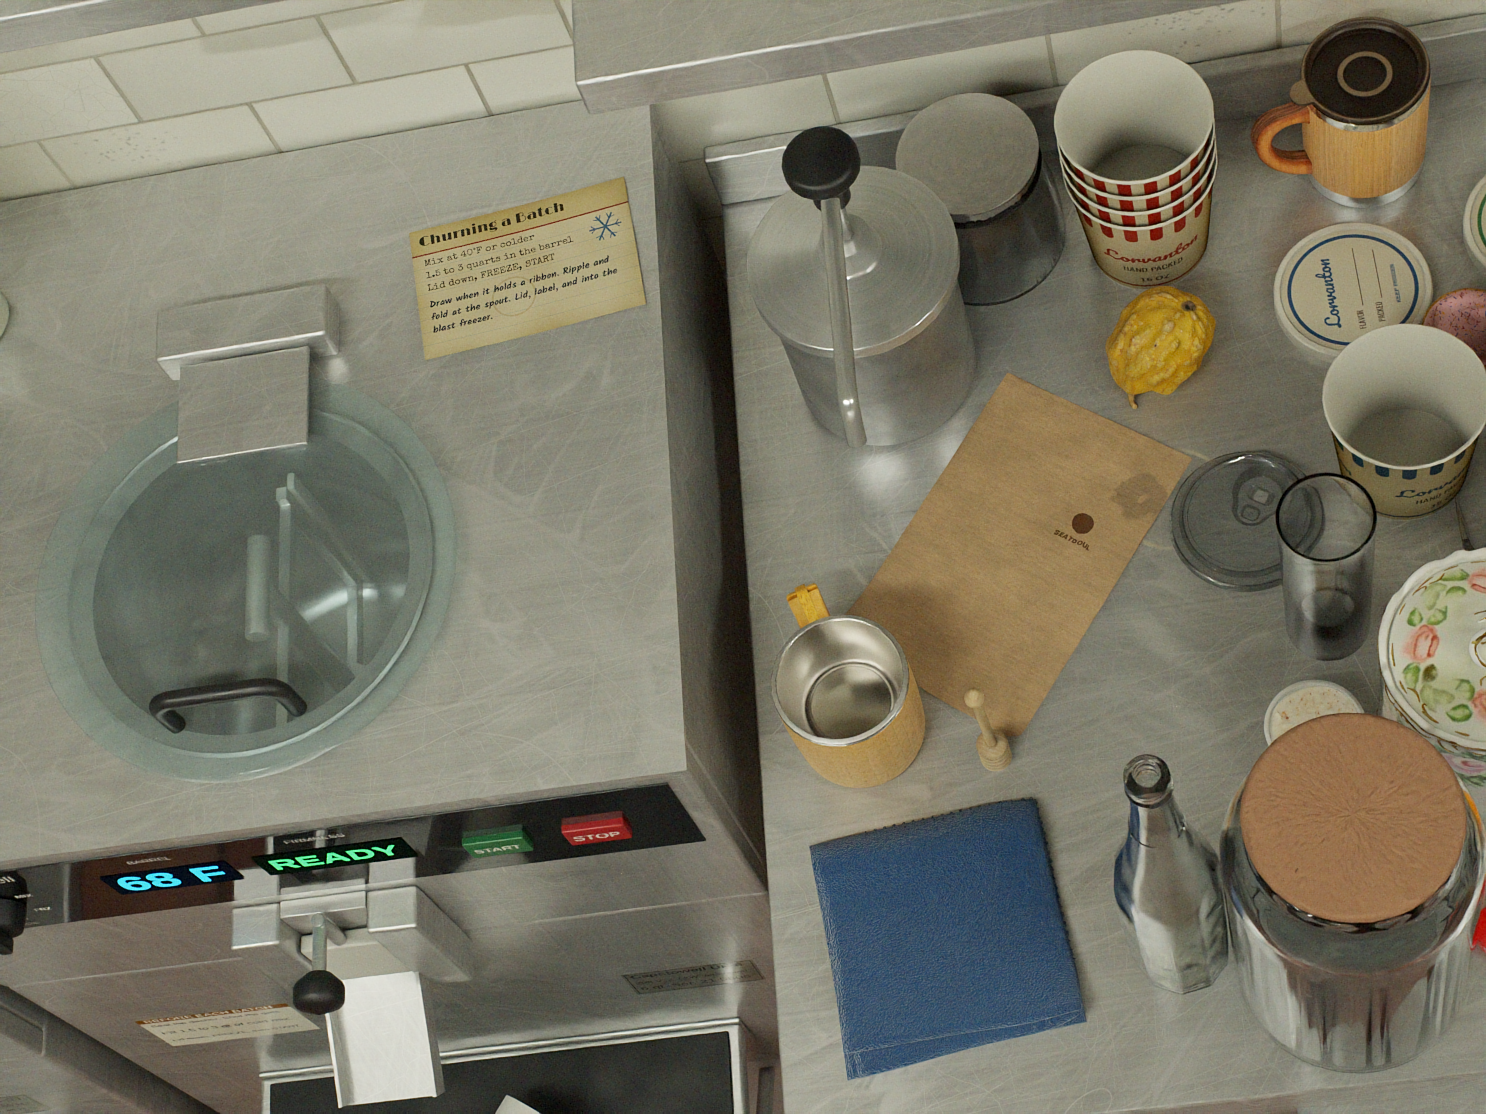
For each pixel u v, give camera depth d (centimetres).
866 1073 162.3
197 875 170.0
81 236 185.5
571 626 164.6
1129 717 169.3
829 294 159.0
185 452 173.4
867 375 171.5
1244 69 180.9
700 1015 207.1
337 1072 183.3
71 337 182.0
